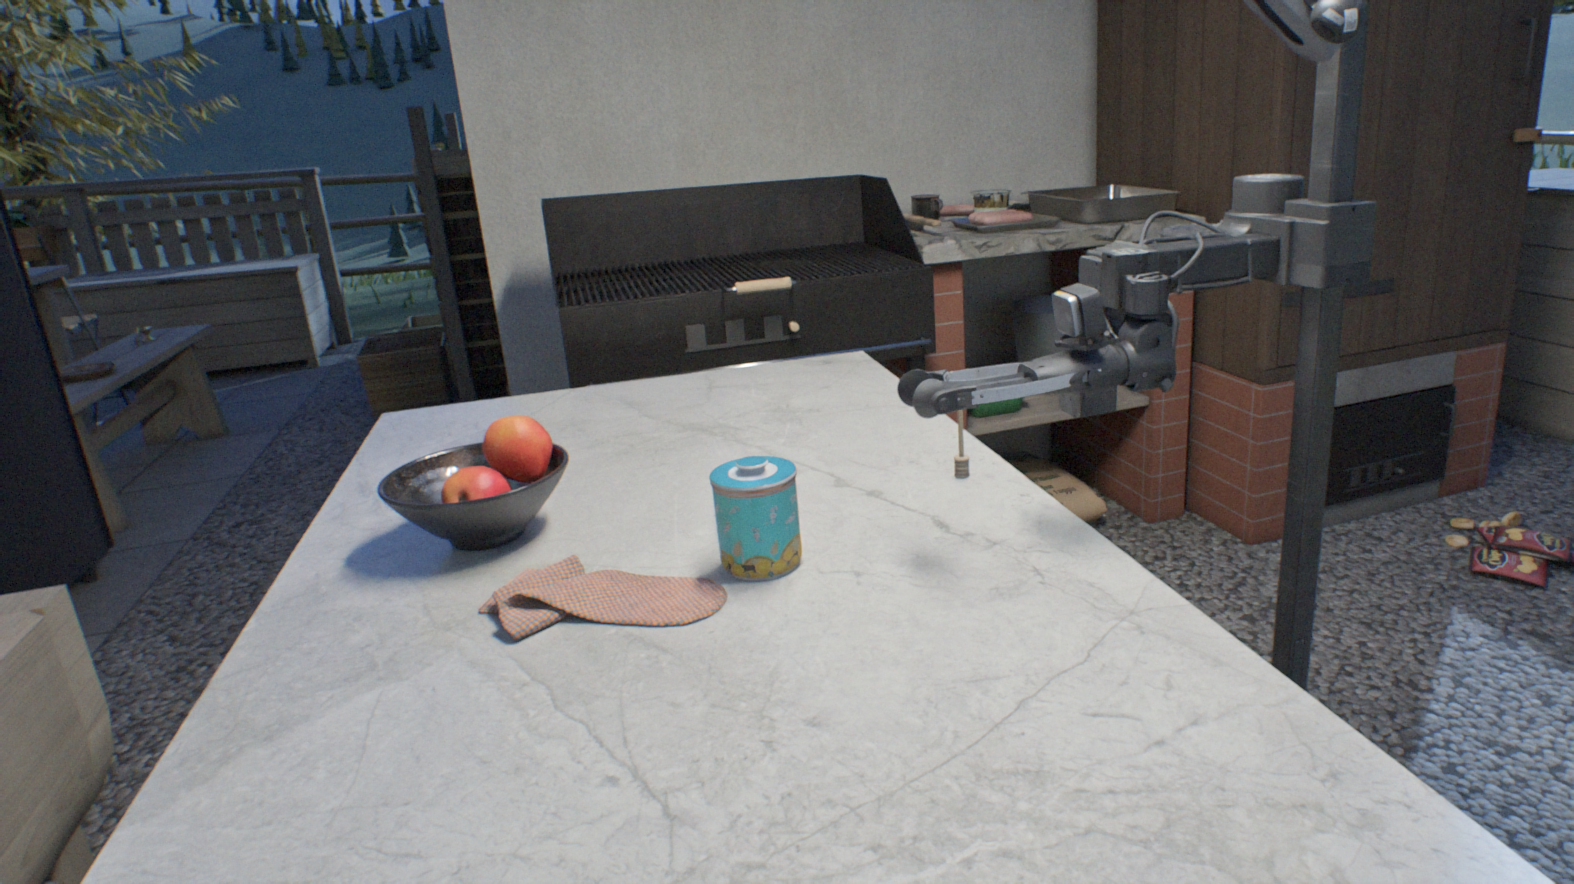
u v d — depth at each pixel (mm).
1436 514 2676
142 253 5157
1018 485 1139
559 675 789
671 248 2299
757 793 640
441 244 3965
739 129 2589
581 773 668
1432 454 2697
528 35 2345
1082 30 2876
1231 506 2599
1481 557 2340
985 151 2864
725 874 572
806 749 683
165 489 3352
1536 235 3162
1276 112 2224
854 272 1992
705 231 2317
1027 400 2642
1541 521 2598
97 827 1687
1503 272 2628
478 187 2393
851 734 698
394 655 830
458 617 891
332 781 670
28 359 2471
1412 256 2487
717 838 601
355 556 1030
